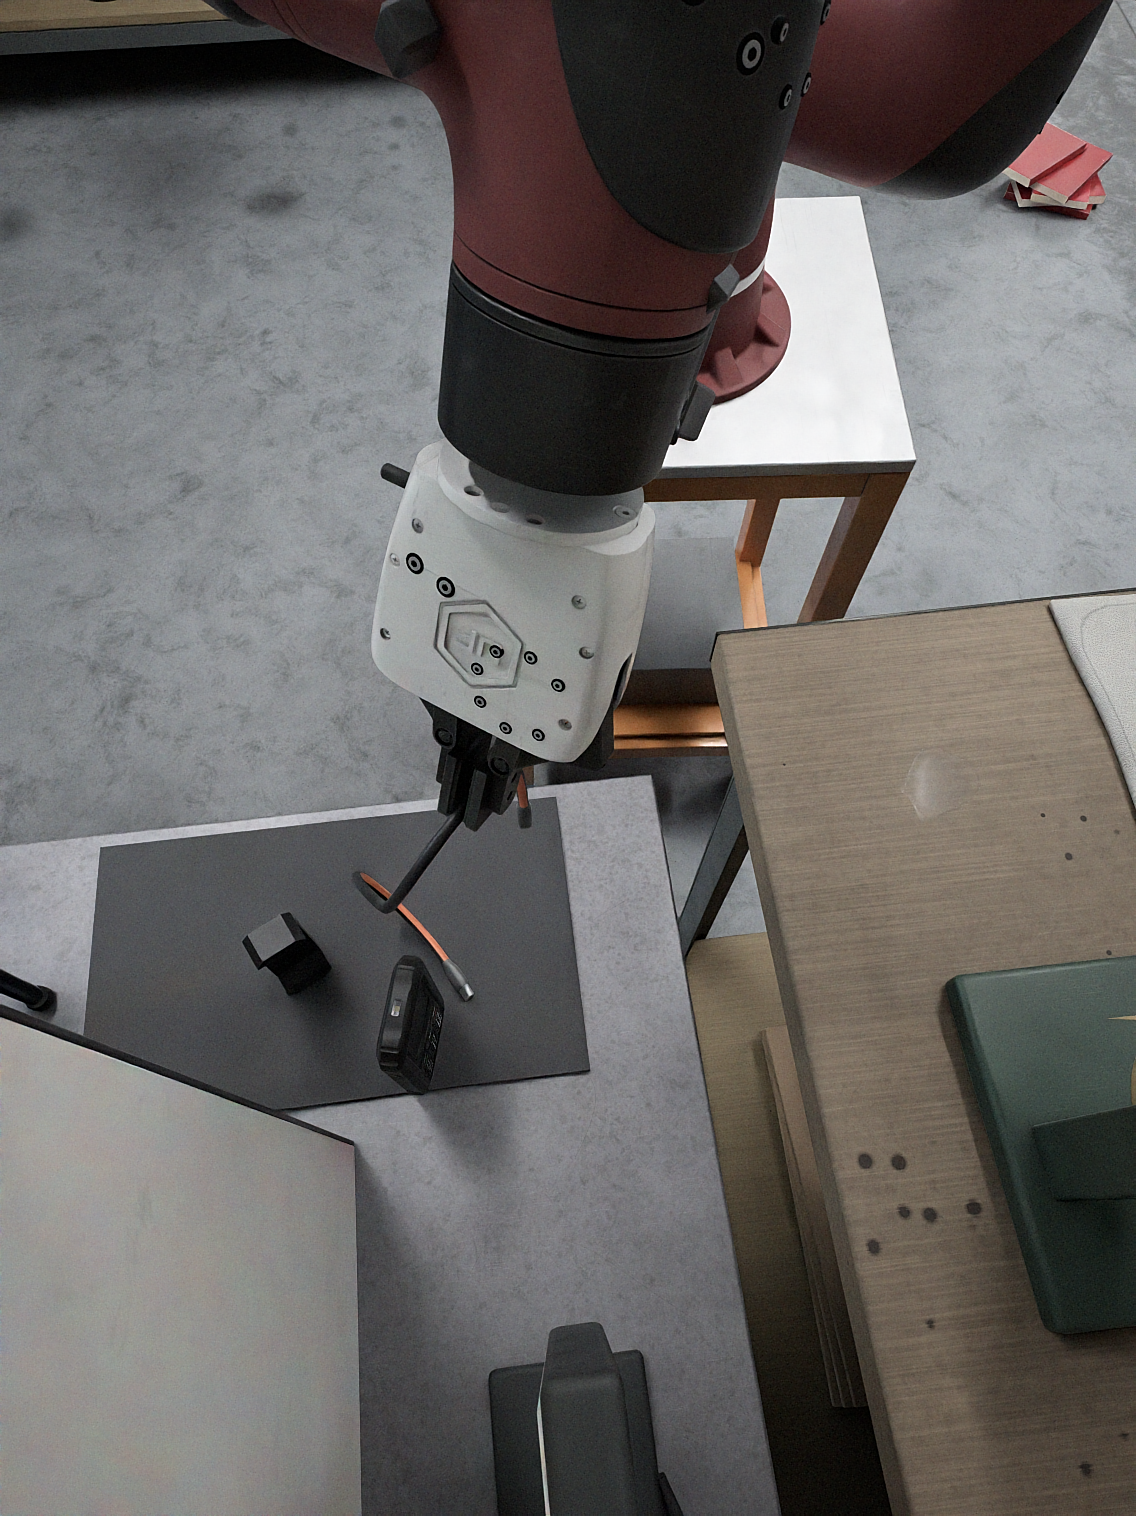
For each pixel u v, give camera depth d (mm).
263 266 2129
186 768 1633
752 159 262
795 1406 1073
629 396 300
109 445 1923
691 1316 600
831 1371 1071
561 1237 618
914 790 636
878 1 555
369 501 1865
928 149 591
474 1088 655
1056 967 567
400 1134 644
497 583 359
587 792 745
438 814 734
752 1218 1148
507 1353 593
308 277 2115
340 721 1669
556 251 270
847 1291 543
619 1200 627
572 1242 617
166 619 1755
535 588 353
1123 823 626
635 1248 616
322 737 1656
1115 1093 537
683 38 235
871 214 2189
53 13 2128
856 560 1020
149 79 2392
